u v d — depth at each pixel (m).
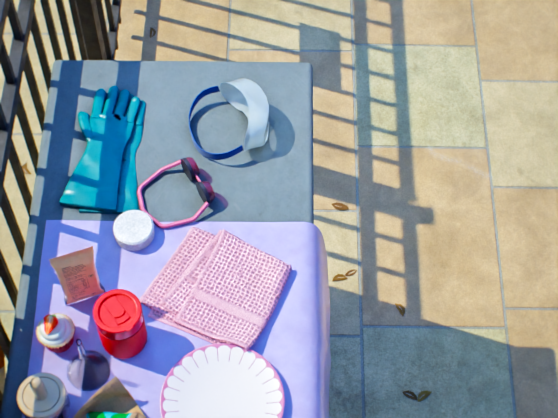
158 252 2.112
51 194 2.180
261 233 2.135
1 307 3.102
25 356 1.999
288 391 1.965
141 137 2.251
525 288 3.143
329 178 3.333
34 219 2.150
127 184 2.186
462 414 2.946
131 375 1.981
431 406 2.957
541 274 3.167
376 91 3.505
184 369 1.968
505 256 3.197
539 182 3.331
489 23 3.657
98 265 2.097
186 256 2.096
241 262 2.079
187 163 2.162
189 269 2.077
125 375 1.981
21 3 2.268
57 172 2.207
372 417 2.940
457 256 3.196
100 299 1.924
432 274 3.165
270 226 2.143
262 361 1.974
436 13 3.678
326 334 2.086
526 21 3.663
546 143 3.406
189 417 1.928
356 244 3.215
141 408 1.948
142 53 3.581
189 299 2.043
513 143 3.405
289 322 2.035
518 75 3.544
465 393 2.977
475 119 3.451
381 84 3.520
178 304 2.039
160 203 2.170
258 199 2.176
